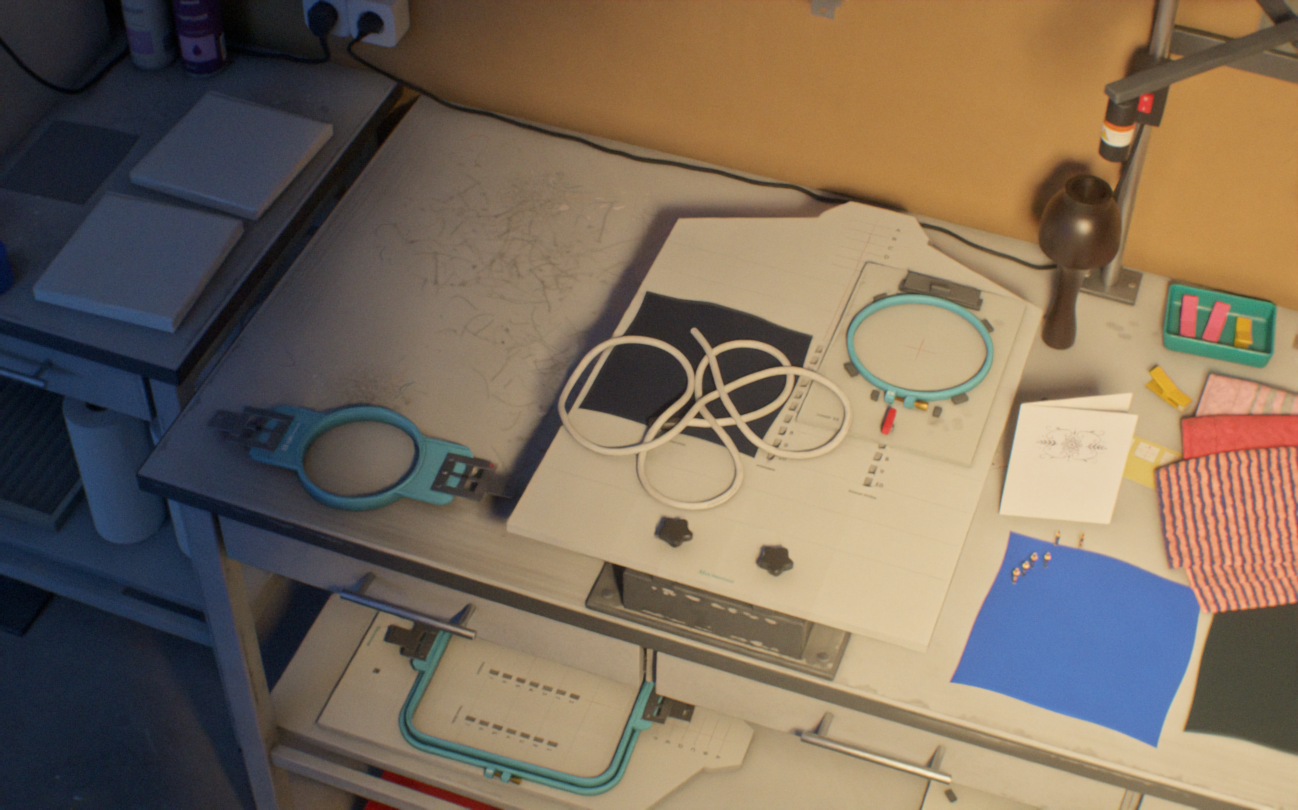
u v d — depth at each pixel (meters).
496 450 2.319
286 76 2.798
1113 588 2.182
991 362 2.275
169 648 3.173
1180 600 2.171
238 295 2.483
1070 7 2.338
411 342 2.445
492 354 2.432
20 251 2.526
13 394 3.147
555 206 2.632
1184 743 2.037
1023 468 2.204
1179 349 2.447
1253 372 2.432
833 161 2.626
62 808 2.949
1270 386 2.415
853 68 2.513
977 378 2.255
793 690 2.112
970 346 2.306
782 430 2.224
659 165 2.696
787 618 2.060
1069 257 2.312
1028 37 2.388
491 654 2.792
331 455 2.309
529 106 2.748
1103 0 2.315
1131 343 2.465
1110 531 2.244
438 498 2.241
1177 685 2.088
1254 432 2.284
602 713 2.723
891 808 2.633
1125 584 2.187
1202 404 2.347
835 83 2.539
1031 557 2.191
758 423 2.219
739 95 2.607
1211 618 2.155
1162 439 2.348
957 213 2.610
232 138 2.666
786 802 2.639
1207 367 2.436
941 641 2.130
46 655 3.155
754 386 2.260
